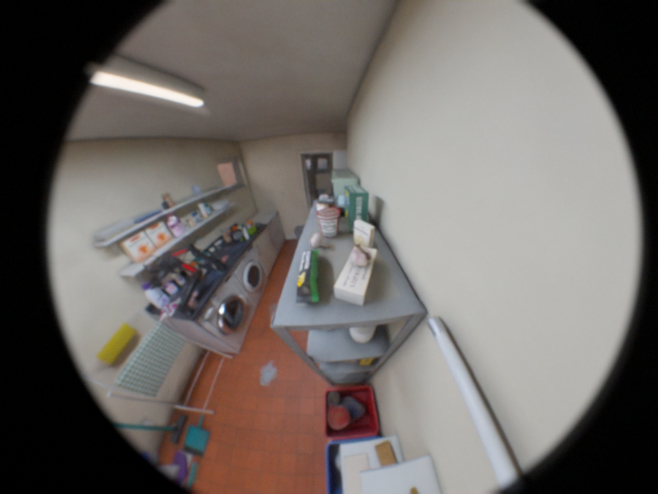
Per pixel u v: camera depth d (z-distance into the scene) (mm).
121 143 560
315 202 960
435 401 215
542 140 75
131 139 628
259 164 2493
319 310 292
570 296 62
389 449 311
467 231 183
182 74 330
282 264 2708
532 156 87
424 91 220
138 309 704
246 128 1474
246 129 1520
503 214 127
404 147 342
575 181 57
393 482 141
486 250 152
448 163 205
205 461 448
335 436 532
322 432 791
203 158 1490
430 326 220
